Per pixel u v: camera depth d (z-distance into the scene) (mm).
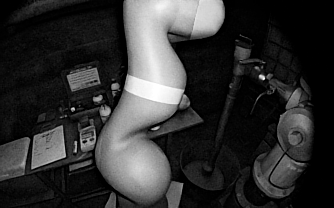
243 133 1767
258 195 709
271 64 1354
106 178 398
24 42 1208
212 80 2038
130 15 266
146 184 354
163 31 278
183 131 1880
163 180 375
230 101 871
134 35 279
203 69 1966
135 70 306
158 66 287
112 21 1410
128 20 273
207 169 1311
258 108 1708
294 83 466
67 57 1491
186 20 265
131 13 263
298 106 360
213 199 1231
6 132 1515
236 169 1144
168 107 322
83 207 1296
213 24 269
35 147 827
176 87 309
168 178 391
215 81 2060
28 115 1584
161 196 400
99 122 948
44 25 1194
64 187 1071
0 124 1467
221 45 1917
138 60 295
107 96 1068
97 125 930
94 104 1025
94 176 1223
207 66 1972
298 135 340
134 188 357
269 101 1513
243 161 1491
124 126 358
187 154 1411
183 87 327
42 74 1486
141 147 385
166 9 250
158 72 290
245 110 1908
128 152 375
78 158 763
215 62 1978
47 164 738
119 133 372
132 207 474
